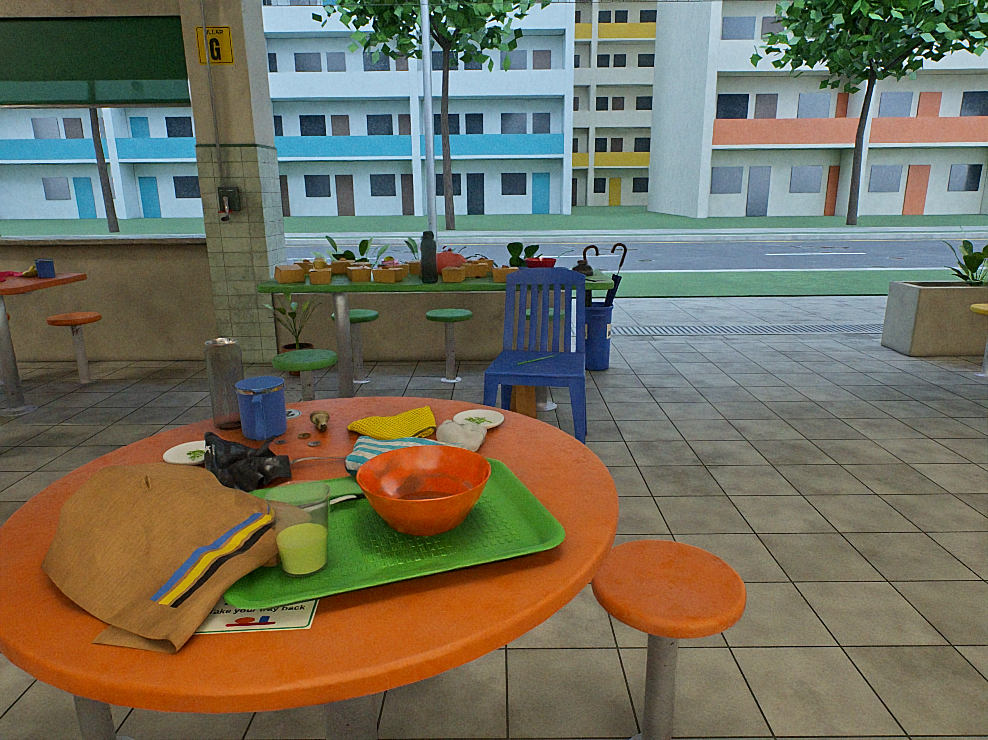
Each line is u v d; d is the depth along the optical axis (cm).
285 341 473.1
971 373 431.0
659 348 507.5
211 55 422.8
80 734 149.6
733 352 492.8
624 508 253.1
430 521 81.7
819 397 384.9
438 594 74.3
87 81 439.0
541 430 124.8
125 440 328.6
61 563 75.3
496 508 93.0
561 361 297.8
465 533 86.4
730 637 179.7
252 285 460.8
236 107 431.0
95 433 338.6
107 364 476.5
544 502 96.0
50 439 330.9
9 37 432.1
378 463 92.3
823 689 160.8
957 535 231.1
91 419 359.9
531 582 76.4
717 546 225.6
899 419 347.1
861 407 366.6
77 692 63.1
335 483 98.3
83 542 75.5
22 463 301.6
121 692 61.5
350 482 98.9
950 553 219.8
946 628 182.5
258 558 76.2
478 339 472.5
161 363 477.8
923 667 167.8
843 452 304.5
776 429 334.5
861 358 471.7
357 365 422.8
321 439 121.4
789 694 159.3
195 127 434.3
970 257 471.5
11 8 424.8
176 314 476.2
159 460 112.6
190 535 78.2
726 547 224.9
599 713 154.1
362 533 86.5
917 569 210.8
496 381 282.8
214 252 454.9
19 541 86.6
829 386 406.0
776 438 322.4
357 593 74.6
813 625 184.3
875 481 274.2
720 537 231.4
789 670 167.2
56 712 156.0
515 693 160.5
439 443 103.0
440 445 96.1
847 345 511.0
